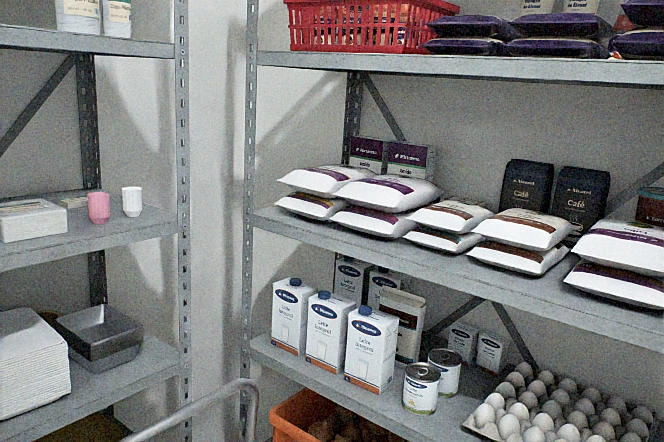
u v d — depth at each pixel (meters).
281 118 1.655
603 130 1.097
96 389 1.088
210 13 1.559
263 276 1.834
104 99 1.361
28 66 1.205
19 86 1.199
